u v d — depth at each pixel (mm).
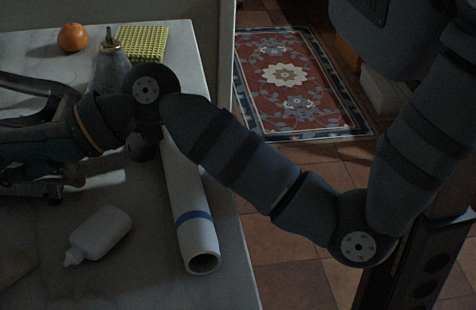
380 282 1025
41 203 701
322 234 533
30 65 970
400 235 525
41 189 681
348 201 535
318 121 2508
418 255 880
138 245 655
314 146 2373
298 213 530
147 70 531
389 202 500
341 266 1865
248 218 2024
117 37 1013
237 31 3167
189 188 671
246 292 610
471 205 2125
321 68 2883
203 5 1307
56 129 532
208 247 603
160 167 767
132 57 961
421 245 867
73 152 540
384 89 2547
